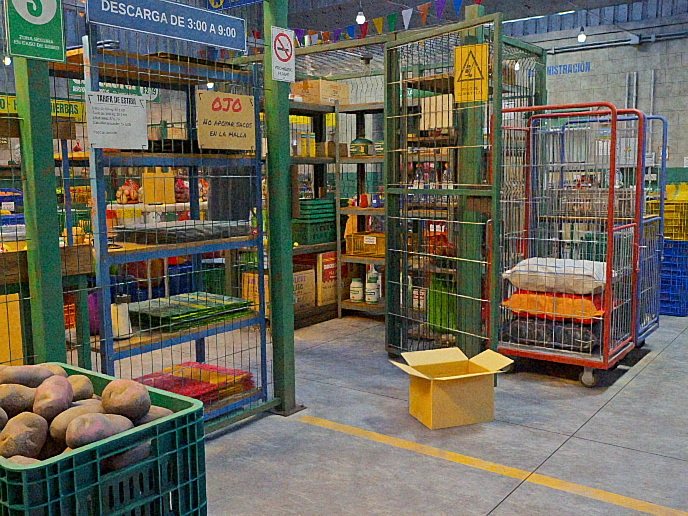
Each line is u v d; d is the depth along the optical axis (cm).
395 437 305.6
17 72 226.7
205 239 308.8
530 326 393.4
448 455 285.4
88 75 253.3
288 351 337.3
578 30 1044.6
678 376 390.4
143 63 271.5
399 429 315.1
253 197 342.6
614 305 394.6
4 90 1017.0
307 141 530.4
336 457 284.9
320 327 527.7
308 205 528.6
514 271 393.8
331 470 272.4
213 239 310.0
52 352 236.7
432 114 383.2
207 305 317.5
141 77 319.0
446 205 411.5
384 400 355.7
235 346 472.4
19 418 113.0
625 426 315.2
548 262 394.1
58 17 230.5
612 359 366.7
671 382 379.6
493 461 278.9
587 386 372.0
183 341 296.8
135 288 620.8
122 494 116.6
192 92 350.9
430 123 385.1
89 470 106.5
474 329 389.8
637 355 435.9
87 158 281.9
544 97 479.8
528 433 308.3
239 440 304.5
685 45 962.3
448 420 316.6
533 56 461.3
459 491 253.0
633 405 343.2
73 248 251.7
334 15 1323.9
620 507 239.4
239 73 313.7
